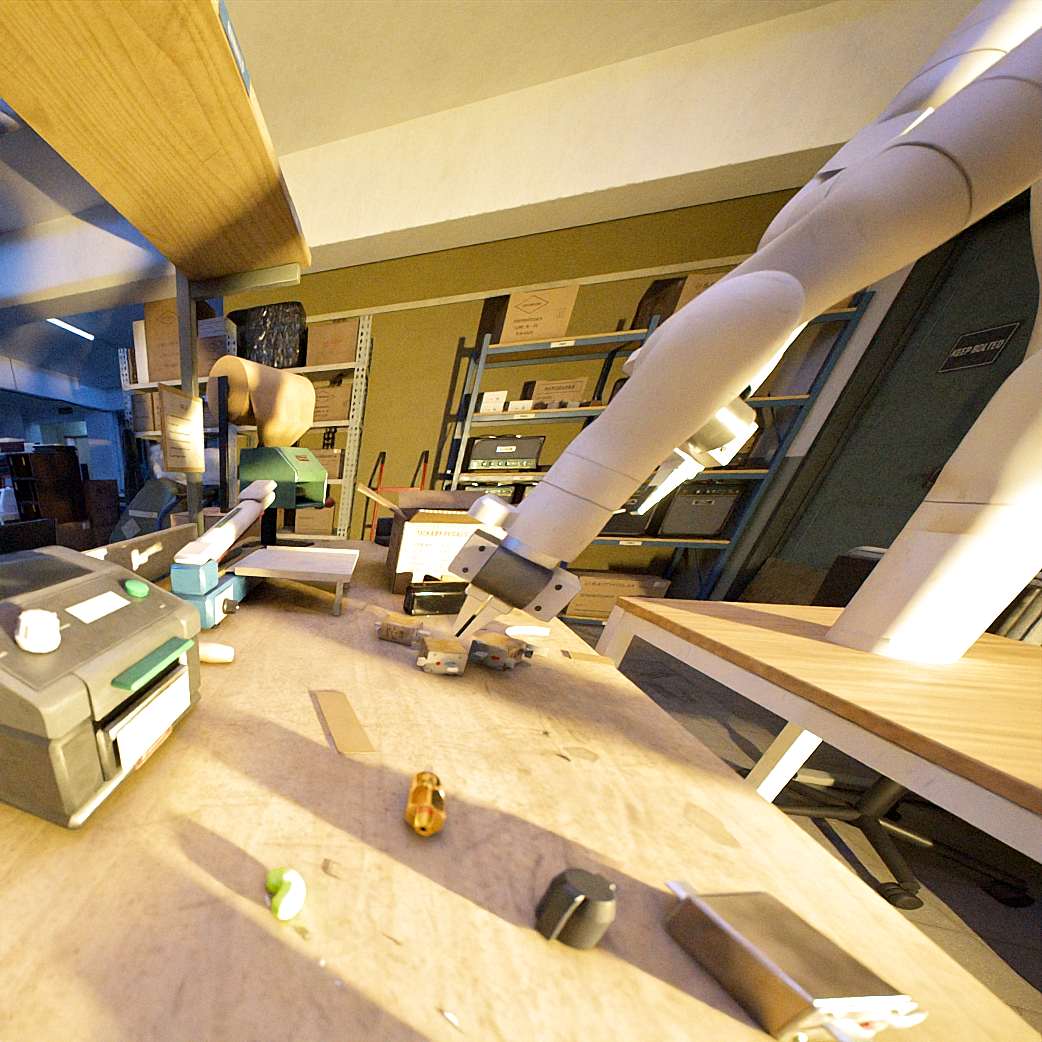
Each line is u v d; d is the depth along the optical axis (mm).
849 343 2108
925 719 358
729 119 1678
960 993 190
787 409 2387
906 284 1899
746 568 2495
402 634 574
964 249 1795
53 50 399
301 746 369
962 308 1773
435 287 2893
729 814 290
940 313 1841
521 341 2536
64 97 449
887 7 1473
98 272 2743
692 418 304
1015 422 391
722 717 1915
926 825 1330
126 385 3357
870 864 1204
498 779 326
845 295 276
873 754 367
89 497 4074
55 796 259
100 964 207
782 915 196
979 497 412
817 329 2283
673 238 2441
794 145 1652
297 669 512
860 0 1484
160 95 448
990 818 300
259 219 671
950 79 337
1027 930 1029
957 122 220
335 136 2068
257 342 2931
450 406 3147
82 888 245
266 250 766
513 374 2944
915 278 1875
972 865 1112
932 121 228
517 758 349
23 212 2625
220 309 4238
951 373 1776
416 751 360
